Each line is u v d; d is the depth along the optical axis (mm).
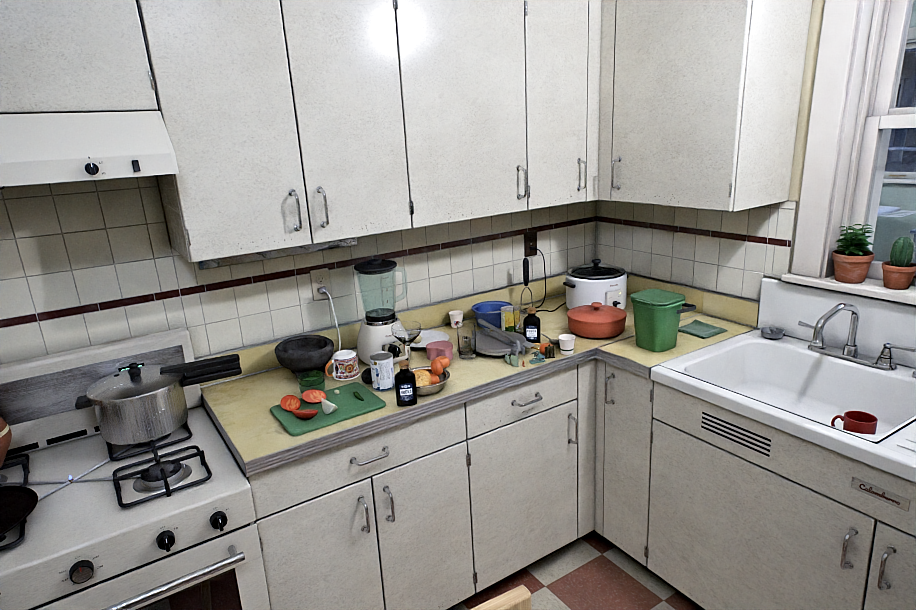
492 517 2166
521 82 2151
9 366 1739
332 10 1748
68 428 1840
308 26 1722
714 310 2482
